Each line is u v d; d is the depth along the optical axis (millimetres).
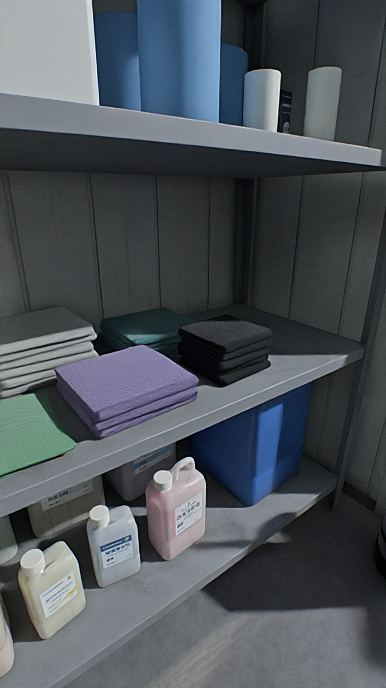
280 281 1187
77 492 879
